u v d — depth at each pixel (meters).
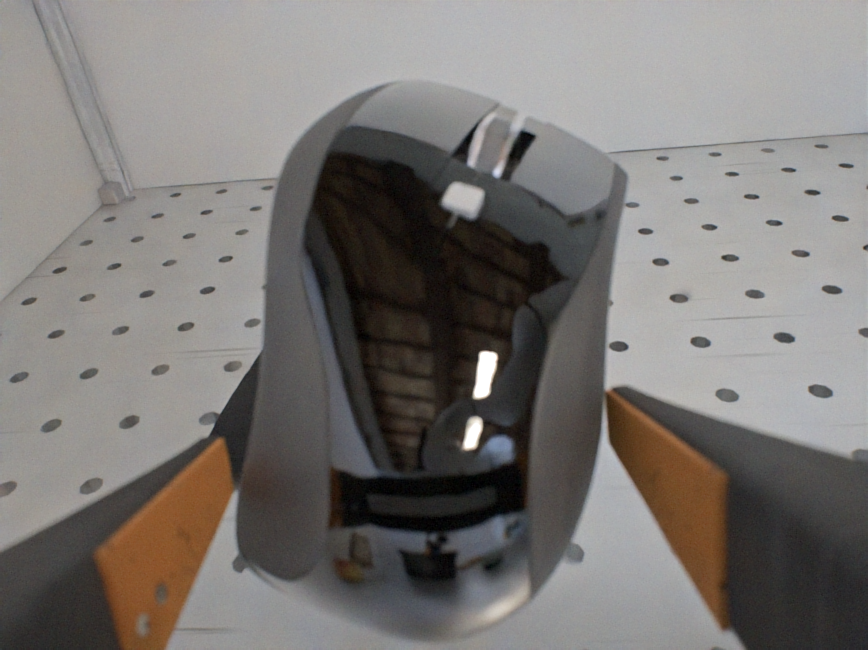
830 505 0.065
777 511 0.069
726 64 0.633
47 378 0.452
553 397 0.106
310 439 0.104
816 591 0.062
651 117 0.665
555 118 0.669
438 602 0.103
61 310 0.527
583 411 0.110
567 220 0.124
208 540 0.113
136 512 0.091
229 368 0.450
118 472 0.371
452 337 0.106
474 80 0.651
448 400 0.102
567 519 0.108
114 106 0.680
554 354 0.108
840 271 0.467
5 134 0.564
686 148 0.677
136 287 0.546
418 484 0.100
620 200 0.137
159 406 0.416
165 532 0.096
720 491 0.080
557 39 0.626
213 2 0.620
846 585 0.057
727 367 0.395
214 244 0.599
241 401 0.388
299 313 0.110
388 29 0.627
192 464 0.112
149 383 0.436
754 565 0.074
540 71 0.644
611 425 0.125
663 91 0.650
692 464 0.086
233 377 0.433
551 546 0.106
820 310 0.432
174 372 0.444
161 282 0.549
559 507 0.106
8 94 0.570
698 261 0.496
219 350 0.460
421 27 0.625
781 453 0.080
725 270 0.482
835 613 0.059
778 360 0.396
